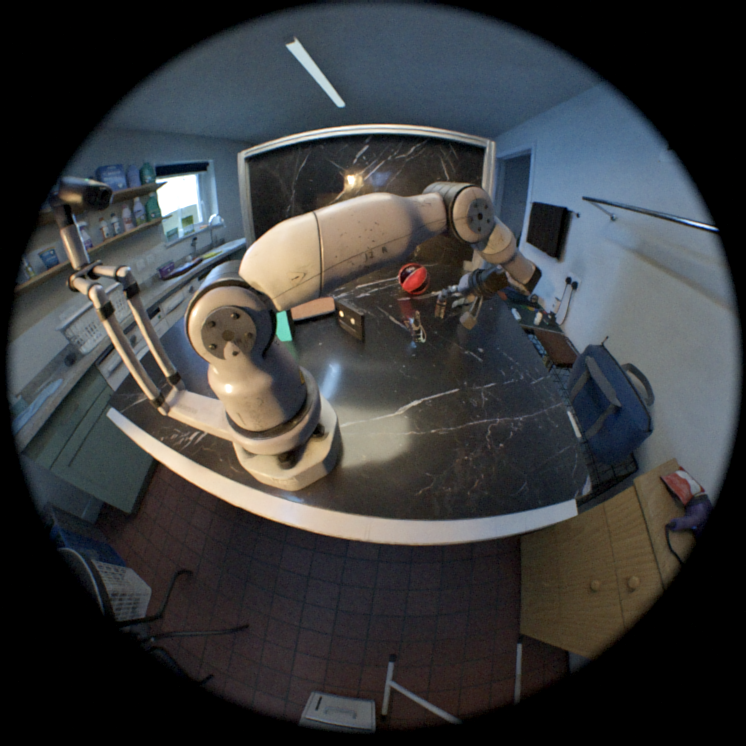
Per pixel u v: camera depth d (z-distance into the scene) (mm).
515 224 2219
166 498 782
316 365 421
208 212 1655
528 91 391
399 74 565
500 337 507
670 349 292
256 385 164
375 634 444
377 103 1053
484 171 592
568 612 198
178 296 1082
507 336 512
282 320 444
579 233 784
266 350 166
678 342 251
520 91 425
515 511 212
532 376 404
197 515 778
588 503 608
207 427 213
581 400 564
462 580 638
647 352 421
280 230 126
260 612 459
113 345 595
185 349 460
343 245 137
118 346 128
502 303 663
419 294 664
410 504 238
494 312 606
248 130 1194
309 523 217
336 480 261
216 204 1622
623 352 579
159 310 930
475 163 585
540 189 1037
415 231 153
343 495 246
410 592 621
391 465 279
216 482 237
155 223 867
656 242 268
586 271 808
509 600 487
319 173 699
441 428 322
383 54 363
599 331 760
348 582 664
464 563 709
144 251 950
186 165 970
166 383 366
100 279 601
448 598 573
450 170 635
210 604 403
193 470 241
